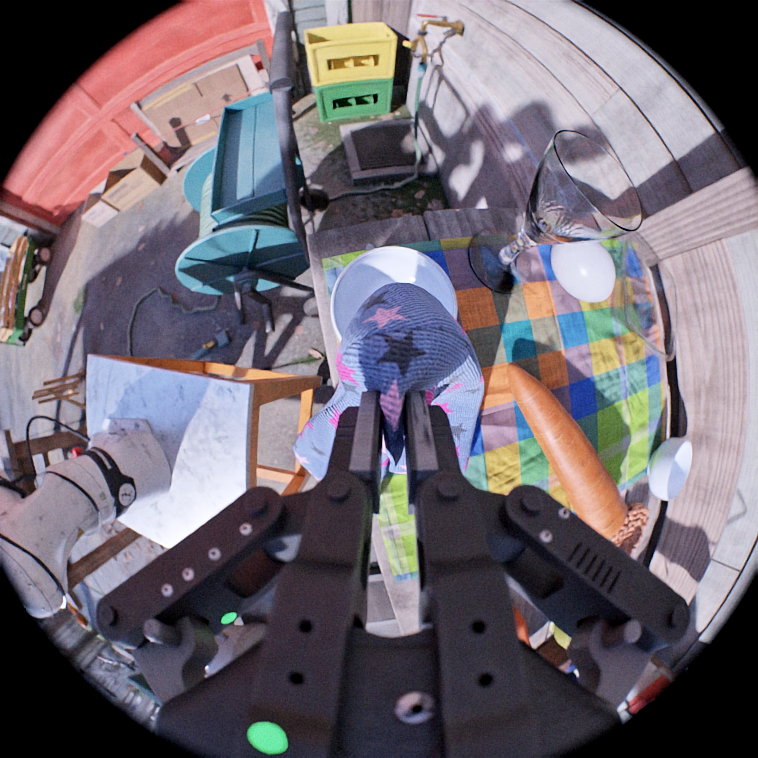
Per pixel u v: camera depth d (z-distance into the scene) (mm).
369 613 1045
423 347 87
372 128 1000
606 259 168
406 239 226
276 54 142
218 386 371
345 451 72
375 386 92
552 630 218
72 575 340
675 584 167
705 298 164
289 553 53
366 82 781
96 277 990
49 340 965
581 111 257
